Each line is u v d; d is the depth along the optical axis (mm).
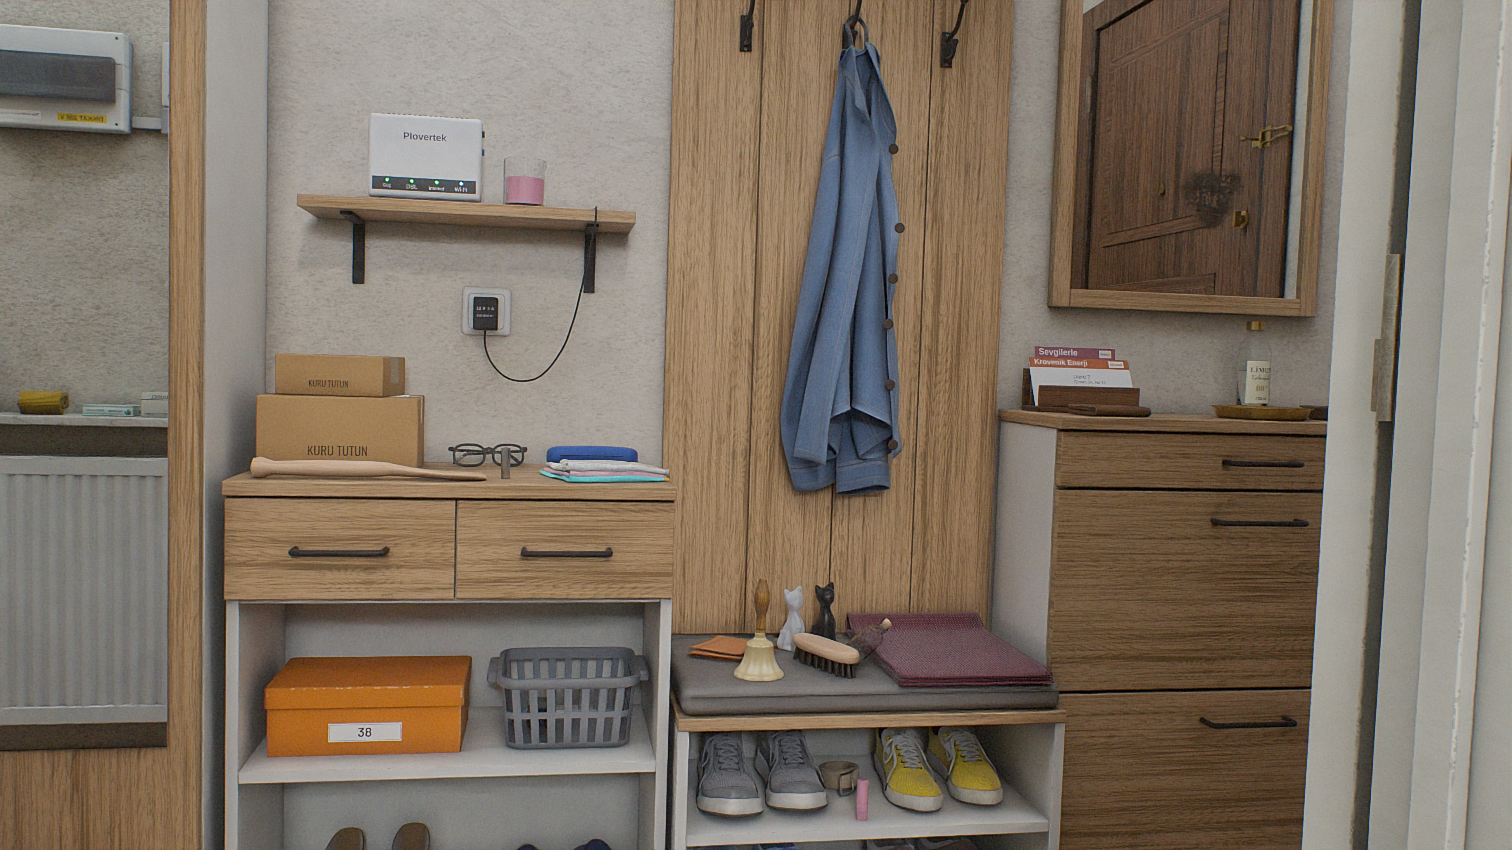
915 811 1947
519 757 1837
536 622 2105
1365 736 736
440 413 2076
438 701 1836
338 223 2027
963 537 2238
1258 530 2050
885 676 1916
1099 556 2001
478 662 2092
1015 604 2150
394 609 2061
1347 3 2326
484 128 2058
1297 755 2091
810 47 2129
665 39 2102
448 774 1788
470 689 2093
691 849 2181
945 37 2167
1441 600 639
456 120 1948
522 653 2045
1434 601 644
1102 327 2280
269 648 1917
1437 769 639
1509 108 610
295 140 2006
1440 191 662
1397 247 719
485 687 2097
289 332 2024
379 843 2082
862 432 2077
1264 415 2061
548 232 2088
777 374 2156
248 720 1790
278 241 2012
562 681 1857
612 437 2131
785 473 2171
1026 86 2223
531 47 2063
